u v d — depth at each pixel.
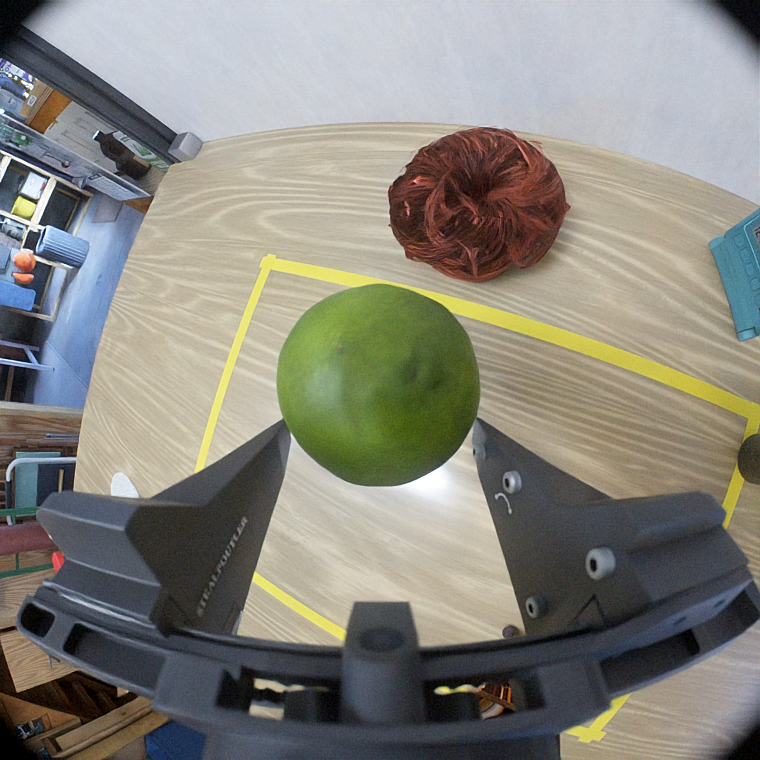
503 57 0.187
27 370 3.044
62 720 0.750
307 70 0.260
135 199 1.196
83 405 2.163
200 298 0.384
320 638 0.280
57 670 0.777
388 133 0.315
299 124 0.361
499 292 0.259
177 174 0.460
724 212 0.189
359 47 0.218
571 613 0.060
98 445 0.454
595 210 0.235
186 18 0.189
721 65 0.096
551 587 0.070
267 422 0.324
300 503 0.302
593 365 0.228
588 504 0.064
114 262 2.228
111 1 0.148
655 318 0.212
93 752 0.731
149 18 0.183
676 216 0.207
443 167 0.233
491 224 0.212
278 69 0.264
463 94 0.244
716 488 0.180
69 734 0.719
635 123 0.188
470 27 0.169
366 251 0.306
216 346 0.362
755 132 0.120
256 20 0.196
